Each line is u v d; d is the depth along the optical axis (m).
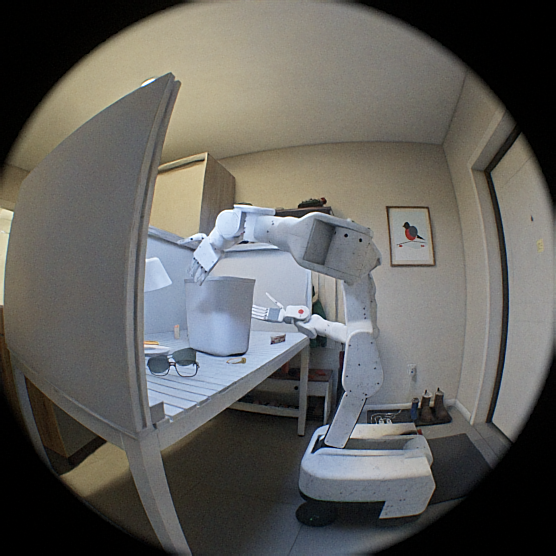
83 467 0.896
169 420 0.401
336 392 2.280
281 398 2.403
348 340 0.930
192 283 1.083
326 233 0.596
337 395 2.103
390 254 2.218
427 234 2.125
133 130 0.368
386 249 2.253
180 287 1.838
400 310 2.171
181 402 0.483
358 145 2.394
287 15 0.908
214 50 1.221
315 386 1.981
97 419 0.351
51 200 0.453
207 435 1.724
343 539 0.626
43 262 0.435
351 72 1.410
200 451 1.465
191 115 1.995
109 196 0.363
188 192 2.297
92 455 1.063
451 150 1.881
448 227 2.066
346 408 0.952
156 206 2.412
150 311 1.523
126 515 0.648
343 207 2.404
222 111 1.982
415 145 2.199
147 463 0.332
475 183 1.531
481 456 0.910
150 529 0.607
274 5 0.820
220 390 0.593
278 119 2.128
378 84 1.484
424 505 0.599
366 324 0.952
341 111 1.931
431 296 2.086
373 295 1.177
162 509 0.324
